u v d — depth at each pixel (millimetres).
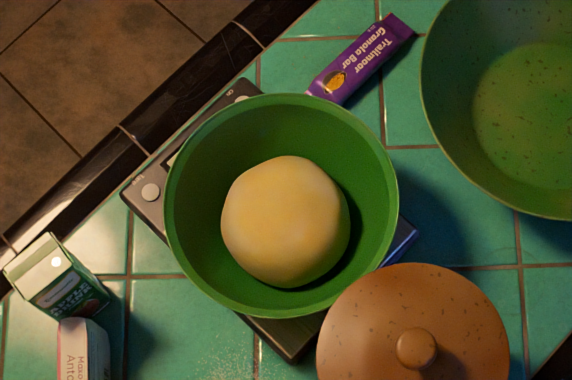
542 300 758
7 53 1937
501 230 782
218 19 1925
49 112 1880
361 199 747
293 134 760
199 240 736
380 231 711
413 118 823
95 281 745
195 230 736
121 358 768
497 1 796
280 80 846
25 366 770
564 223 780
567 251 771
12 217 1806
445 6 769
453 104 786
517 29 816
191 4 1943
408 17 859
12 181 1833
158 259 795
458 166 720
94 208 817
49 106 1885
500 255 775
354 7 866
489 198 793
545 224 781
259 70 852
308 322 744
